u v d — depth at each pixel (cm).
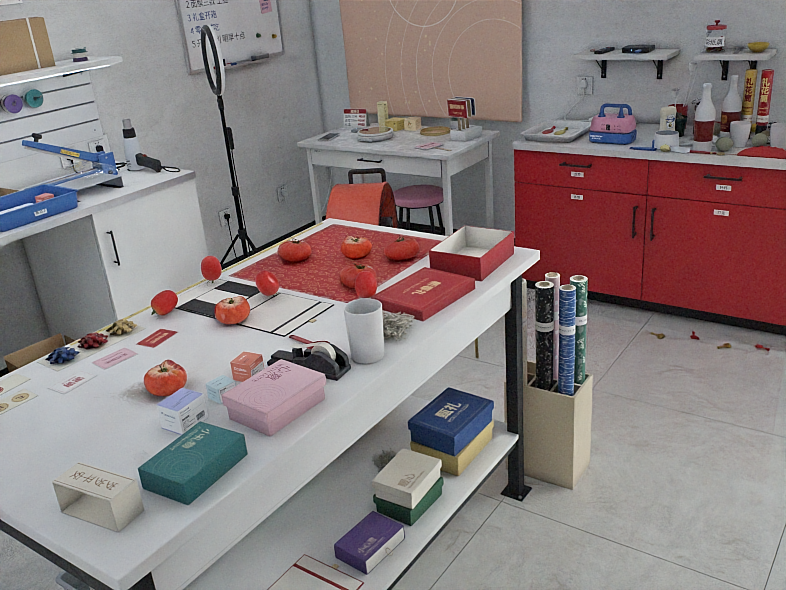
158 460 136.7
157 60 395.7
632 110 390.1
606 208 359.8
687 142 346.1
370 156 413.6
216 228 448.8
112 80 376.5
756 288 333.9
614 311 376.7
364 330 168.0
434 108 448.4
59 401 167.8
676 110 365.3
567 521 244.5
